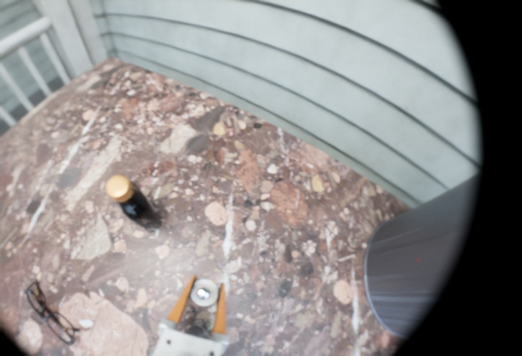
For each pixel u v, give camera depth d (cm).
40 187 36.3
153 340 21.2
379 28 29.3
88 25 85.2
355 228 30.7
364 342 18.4
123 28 89.0
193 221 33.2
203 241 31.1
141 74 61.1
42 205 33.7
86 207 34.1
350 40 36.4
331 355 18.3
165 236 31.5
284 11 42.3
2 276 23.5
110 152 42.1
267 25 47.8
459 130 26.9
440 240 13.7
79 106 52.7
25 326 19.1
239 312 24.1
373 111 43.4
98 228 31.8
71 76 178.4
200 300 24.5
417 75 29.5
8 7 91.9
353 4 30.0
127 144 43.4
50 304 22.5
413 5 21.7
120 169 39.4
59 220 32.1
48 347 17.9
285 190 36.4
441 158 34.0
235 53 62.1
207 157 41.1
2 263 25.0
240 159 40.7
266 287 26.2
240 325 22.8
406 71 31.0
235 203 35.1
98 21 89.5
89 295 24.5
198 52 71.3
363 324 20.3
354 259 27.3
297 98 59.6
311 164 39.7
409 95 33.2
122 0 73.9
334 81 46.8
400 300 16.5
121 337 21.0
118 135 45.1
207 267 28.5
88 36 89.2
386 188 54.4
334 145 59.8
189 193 36.4
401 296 16.5
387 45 30.2
